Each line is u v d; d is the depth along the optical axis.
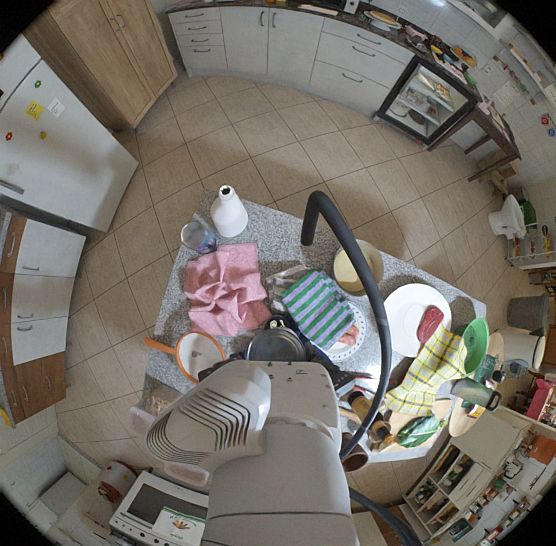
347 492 0.058
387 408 0.580
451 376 0.524
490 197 1.563
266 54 1.096
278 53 1.067
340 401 0.575
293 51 1.019
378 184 1.458
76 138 0.660
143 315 1.307
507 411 0.932
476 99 0.663
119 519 0.435
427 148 1.529
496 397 1.416
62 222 1.241
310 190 1.423
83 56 0.381
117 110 0.991
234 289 0.567
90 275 1.297
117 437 1.202
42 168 0.526
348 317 0.540
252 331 0.577
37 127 0.366
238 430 0.071
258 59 1.164
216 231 0.590
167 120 1.411
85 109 0.600
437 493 0.894
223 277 0.565
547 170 0.738
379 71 0.952
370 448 0.560
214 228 0.590
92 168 0.896
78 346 1.246
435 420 0.517
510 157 0.873
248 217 0.597
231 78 1.473
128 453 1.193
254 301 0.569
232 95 1.456
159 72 1.092
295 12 0.640
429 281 0.616
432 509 0.841
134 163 1.272
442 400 0.571
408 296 0.592
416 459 1.322
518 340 1.060
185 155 1.396
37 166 0.487
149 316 1.310
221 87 1.459
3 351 0.451
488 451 0.716
